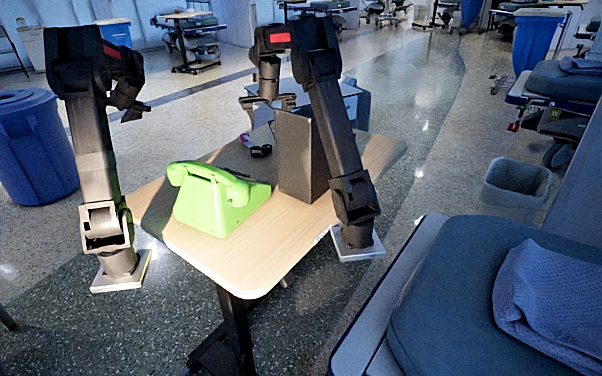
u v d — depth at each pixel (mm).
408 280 971
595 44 3088
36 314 1611
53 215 2301
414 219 2076
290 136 758
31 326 1556
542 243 962
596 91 2148
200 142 3202
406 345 743
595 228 1587
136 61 824
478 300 810
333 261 1810
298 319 1518
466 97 3905
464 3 7080
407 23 9150
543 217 2032
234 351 1097
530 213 1625
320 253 1866
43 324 1562
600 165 1470
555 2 4218
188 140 3255
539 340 688
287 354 1381
